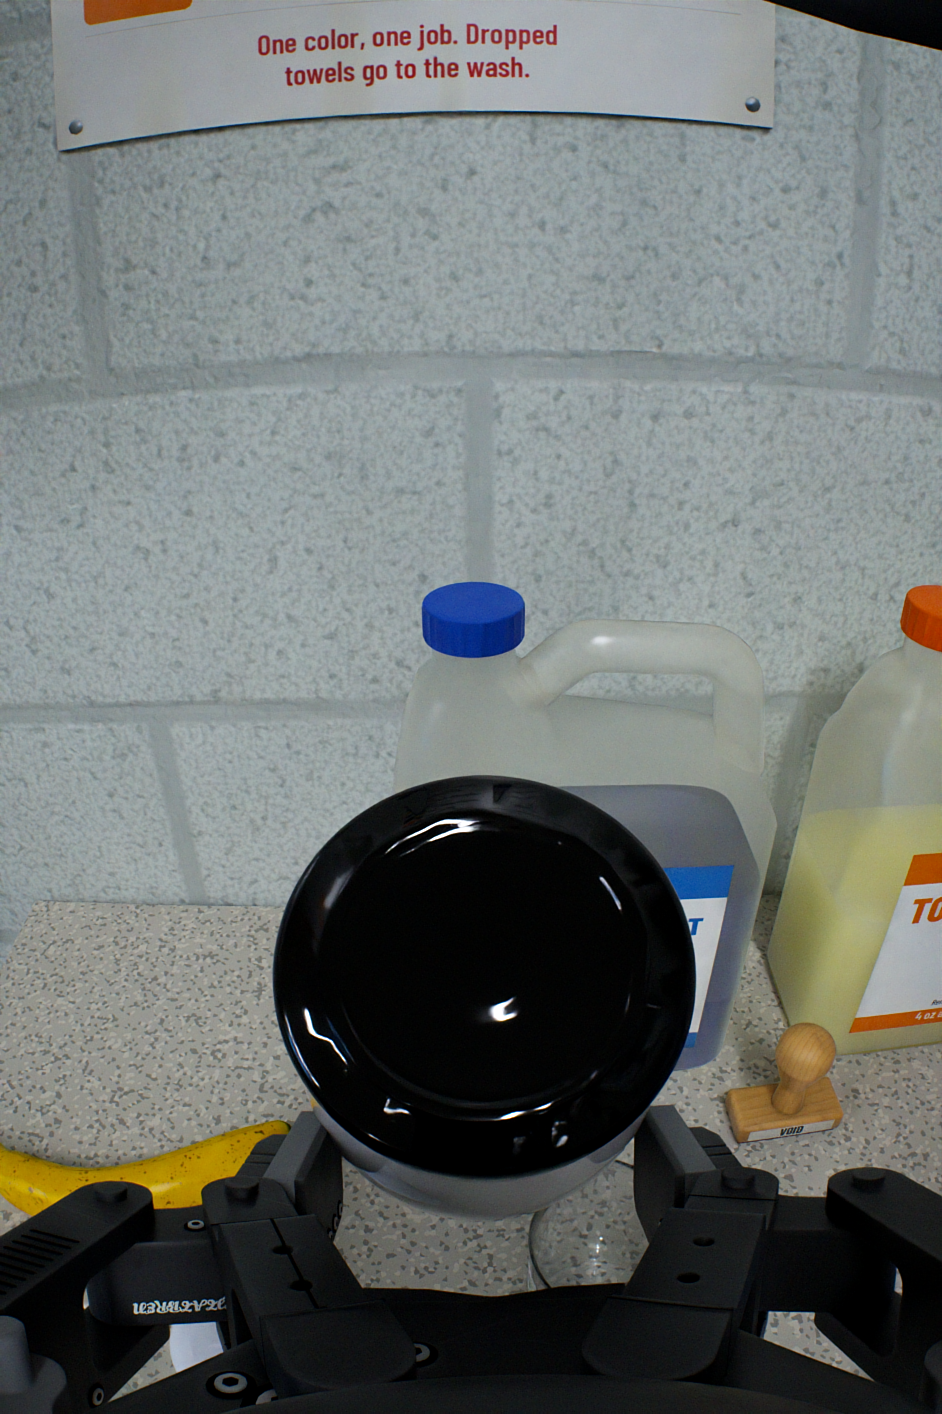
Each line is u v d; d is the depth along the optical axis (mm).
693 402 462
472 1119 113
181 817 595
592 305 436
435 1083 116
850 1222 106
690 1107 480
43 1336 83
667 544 503
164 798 586
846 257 420
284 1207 114
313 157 394
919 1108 465
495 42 364
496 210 411
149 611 518
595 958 125
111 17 345
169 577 507
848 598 521
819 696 556
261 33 357
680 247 420
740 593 519
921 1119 458
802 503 491
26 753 567
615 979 123
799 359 449
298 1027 120
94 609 516
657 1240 93
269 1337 69
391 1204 430
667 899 130
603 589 517
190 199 401
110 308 427
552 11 355
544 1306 89
